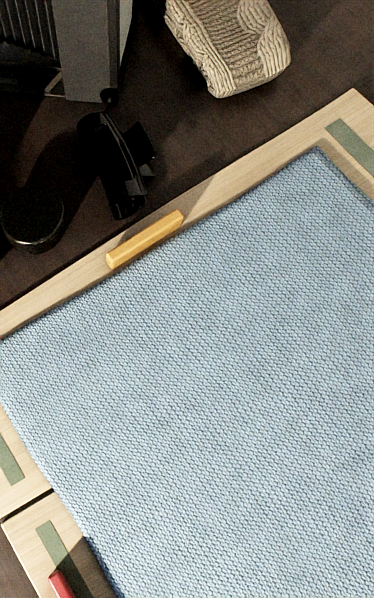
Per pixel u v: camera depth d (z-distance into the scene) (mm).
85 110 532
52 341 483
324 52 487
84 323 479
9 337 493
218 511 424
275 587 402
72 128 531
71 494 452
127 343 467
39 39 492
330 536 400
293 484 414
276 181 465
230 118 495
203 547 421
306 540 404
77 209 513
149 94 520
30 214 496
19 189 504
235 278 457
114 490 445
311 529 405
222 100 501
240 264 458
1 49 568
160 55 526
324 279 439
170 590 420
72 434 462
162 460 441
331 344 428
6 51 566
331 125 466
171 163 500
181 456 438
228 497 424
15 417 477
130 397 457
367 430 408
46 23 467
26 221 496
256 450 426
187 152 498
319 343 430
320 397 422
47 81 546
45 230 489
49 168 528
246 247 460
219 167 488
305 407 423
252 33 473
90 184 515
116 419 456
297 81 487
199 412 442
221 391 441
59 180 523
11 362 488
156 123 512
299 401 425
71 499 451
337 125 465
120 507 441
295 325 437
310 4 500
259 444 426
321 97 479
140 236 467
